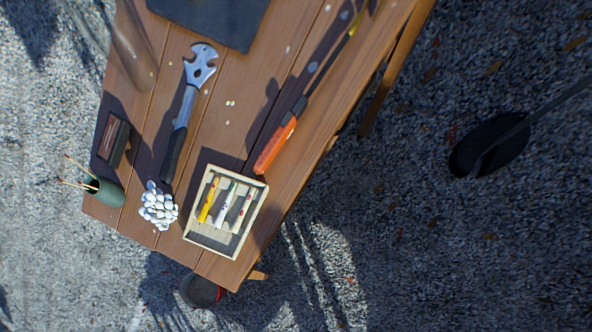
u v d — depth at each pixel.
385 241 0.968
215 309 1.341
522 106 0.726
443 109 0.785
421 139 0.823
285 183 0.378
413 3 0.273
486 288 0.923
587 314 0.860
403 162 0.862
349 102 0.319
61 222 1.449
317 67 0.316
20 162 1.379
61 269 1.606
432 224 0.899
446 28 0.715
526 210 0.808
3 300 1.957
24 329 2.010
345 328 1.154
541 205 0.792
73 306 1.704
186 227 0.438
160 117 0.398
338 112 0.326
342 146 0.895
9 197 1.508
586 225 0.778
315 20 0.300
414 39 0.515
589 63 0.662
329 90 0.320
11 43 1.143
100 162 0.462
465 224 0.874
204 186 0.410
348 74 0.309
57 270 1.621
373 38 0.290
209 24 0.326
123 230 0.504
